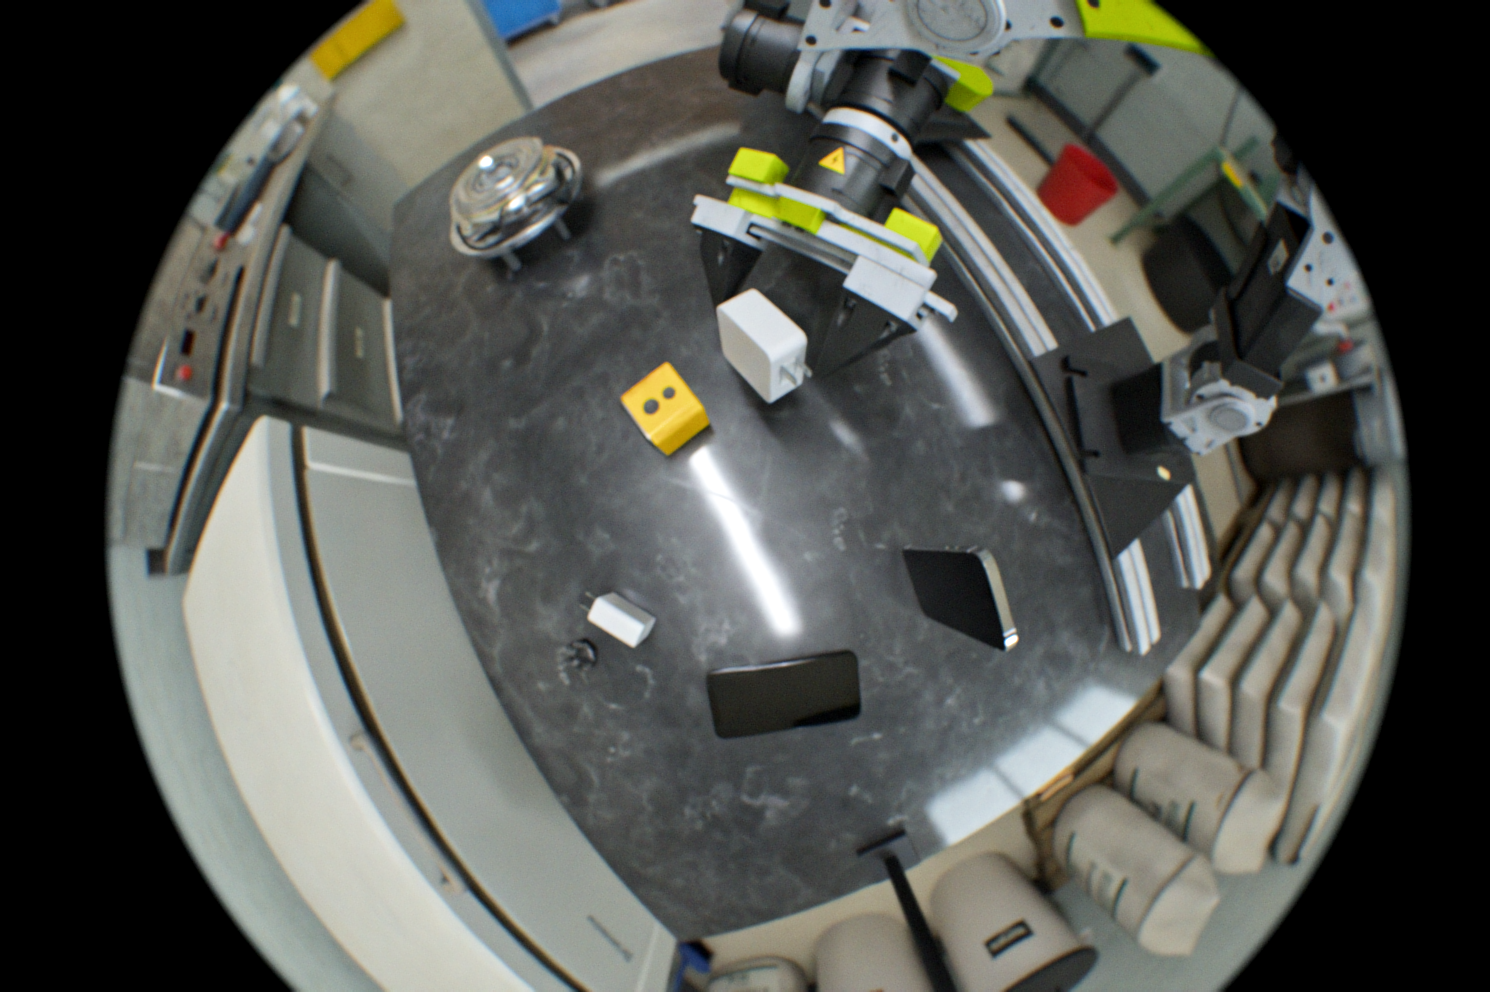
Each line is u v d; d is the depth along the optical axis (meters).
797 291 0.371
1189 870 0.358
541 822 0.432
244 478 0.217
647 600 0.361
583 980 0.275
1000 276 0.337
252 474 0.217
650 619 0.344
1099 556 0.356
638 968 0.362
